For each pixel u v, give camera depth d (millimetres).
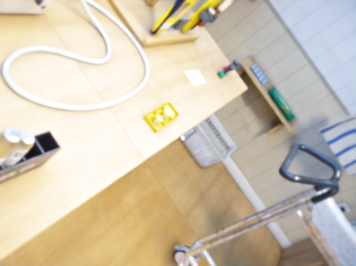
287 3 2287
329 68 2288
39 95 632
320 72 2320
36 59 675
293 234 2763
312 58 2317
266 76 2490
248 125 2663
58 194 552
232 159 2812
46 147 538
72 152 618
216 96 1232
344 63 2239
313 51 2301
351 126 1942
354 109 2292
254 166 2742
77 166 610
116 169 676
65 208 548
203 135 2437
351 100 2284
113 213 1741
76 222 1559
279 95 2422
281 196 2713
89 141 663
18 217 486
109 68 840
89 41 838
